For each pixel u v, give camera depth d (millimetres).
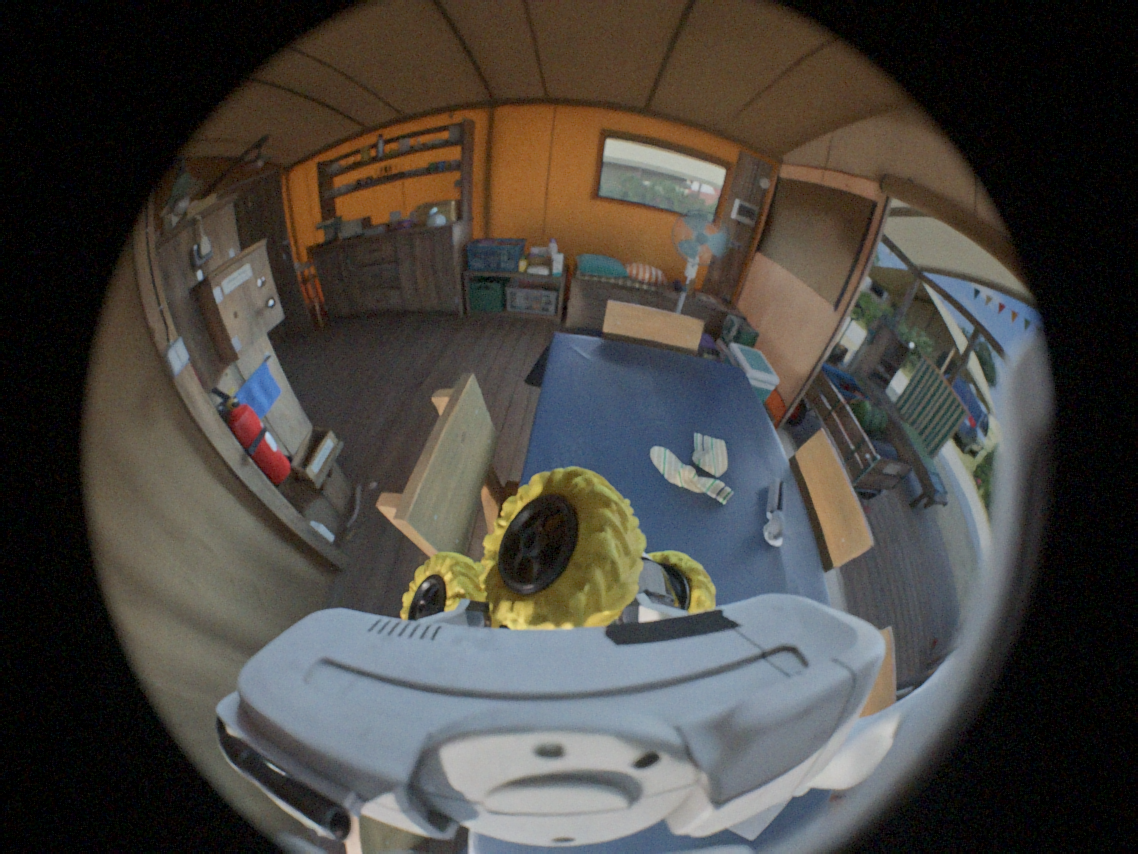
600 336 2485
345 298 2332
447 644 81
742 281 2481
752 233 2044
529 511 165
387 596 1061
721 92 859
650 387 865
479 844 155
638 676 65
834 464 628
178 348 223
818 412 1706
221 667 280
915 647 791
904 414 2188
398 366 2057
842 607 1125
